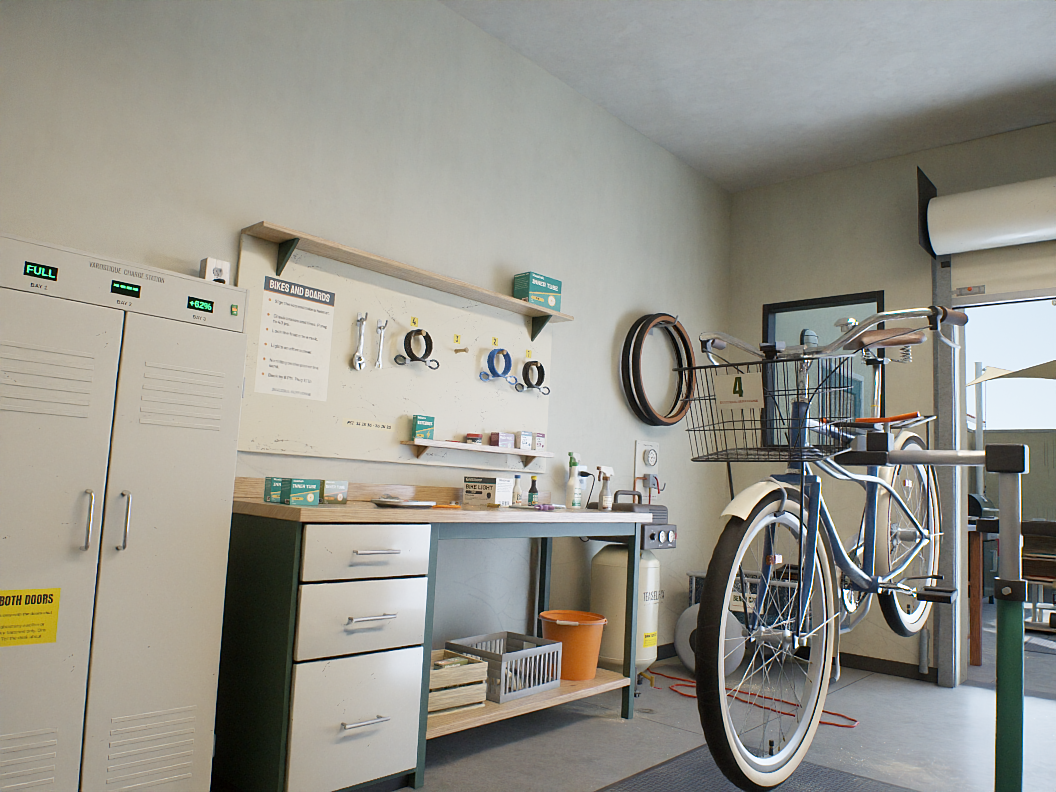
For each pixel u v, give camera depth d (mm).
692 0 3349
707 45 3688
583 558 4078
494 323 3619
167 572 2017
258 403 2715
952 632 4153
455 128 3507
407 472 3226
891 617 2375
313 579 2181
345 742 2234
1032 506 9779
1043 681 4339
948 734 3275
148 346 2005
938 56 3634
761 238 5304
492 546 3579
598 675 3372
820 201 5046
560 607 3924
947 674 4142
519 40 3740
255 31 2774
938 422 4399
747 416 5220
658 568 3863
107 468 1939
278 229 2642
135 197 2440
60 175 2275
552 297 3748
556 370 3973
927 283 4533
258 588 2269
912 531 2558
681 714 3451
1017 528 1870
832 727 3334
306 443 2852
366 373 3066
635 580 3410
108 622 1901
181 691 2029
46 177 2246
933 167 4582
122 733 1911
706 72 3931
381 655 2344
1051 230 3877
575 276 4122
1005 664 1837
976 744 3142
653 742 3042
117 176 2400
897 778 2725
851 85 3959
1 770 1707
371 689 2311
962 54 3601
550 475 3906
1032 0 3159
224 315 2187
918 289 4564
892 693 3971
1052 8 3198
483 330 3563
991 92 3917
